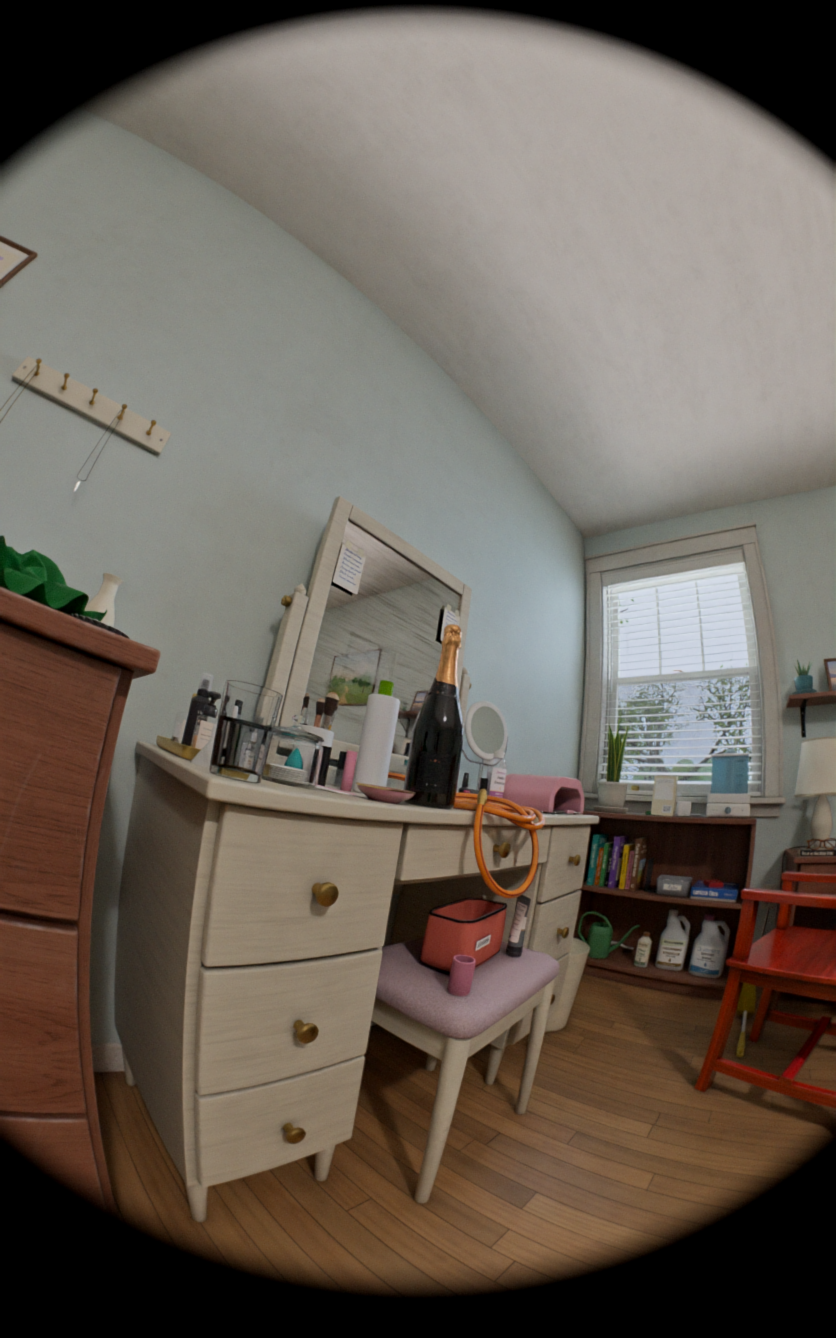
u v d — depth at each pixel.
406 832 0.575
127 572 0.701
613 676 2.315
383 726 0.767
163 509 0.760
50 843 0.242
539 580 1.987
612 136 0.550
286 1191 0.314
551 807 1.000
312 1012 0.410
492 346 1.436
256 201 0.875
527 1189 0.356
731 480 1.757
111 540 0.677
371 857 0.517
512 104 0.527
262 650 0.917
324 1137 0.363
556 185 0.759
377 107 0.572
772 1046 0.648
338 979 0.448
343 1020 0.439
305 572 1.022
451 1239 0.245
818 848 0.991
